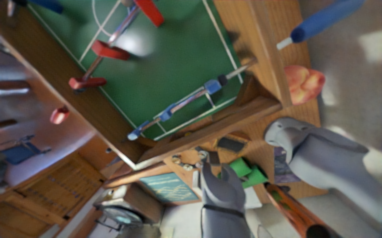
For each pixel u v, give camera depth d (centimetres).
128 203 50.3
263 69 13.1
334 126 23.0
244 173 28.7
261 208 43.6
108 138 22.0
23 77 121.8
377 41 12.0
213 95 22.0
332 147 14.2
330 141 14.9
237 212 10.7
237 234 9.4
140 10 12.8
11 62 78.4
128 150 24.8
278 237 34.5
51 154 200.5
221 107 22.9
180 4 16.0
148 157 23.6
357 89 16.1
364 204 10.9
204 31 17.2
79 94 20.9
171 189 56.2
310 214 17.8
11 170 292.8
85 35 20.1
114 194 56.5
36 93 130.6
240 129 28.5
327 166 14.7
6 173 316.2
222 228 10.0
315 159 16.1
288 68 16.2
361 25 12.5
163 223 62.6
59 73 19.3
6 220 136.8
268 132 26.3
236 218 11.1
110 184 67.3
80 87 18.7
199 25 16.9
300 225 17.3
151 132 29.1
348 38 14.2
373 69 13.5
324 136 15.7
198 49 18.6
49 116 147.4
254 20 10.0
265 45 10.7
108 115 24.6
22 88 120.7
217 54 18.5
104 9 17.7
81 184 162.8
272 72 11.8
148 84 22.9
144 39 19.0
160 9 16.7
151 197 62.3
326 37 16.5
